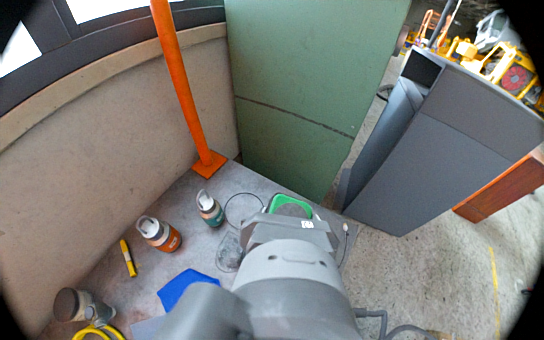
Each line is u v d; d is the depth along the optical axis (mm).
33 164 210
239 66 575
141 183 531
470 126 436
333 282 85
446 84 408
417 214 922
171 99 495
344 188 1518
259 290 77
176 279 398
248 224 185
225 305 61
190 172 664
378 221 1186
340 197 1471
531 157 558
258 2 363
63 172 280
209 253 472
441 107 471
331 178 727
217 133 795
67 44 179
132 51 292
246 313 62
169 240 422
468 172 550
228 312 58
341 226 526
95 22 208
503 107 312
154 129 492
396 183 858
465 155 517
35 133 197
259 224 178
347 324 58
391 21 247
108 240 468
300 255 99
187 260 454
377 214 1135
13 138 149
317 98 508
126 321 319
